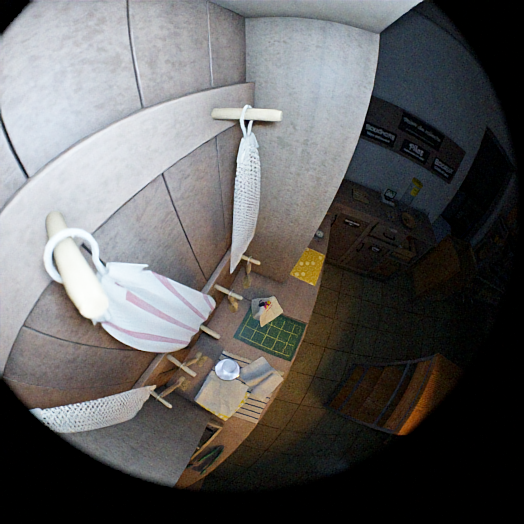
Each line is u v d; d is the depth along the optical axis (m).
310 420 0.522
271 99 0.264
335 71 0.177
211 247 0.375
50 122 0.058
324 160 0.291
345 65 0.162
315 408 0.612
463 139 0.379
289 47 0.184
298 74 0.211
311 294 0.683
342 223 1.222
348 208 1.080
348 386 0.664
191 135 0.172
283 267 0.625
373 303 1.237
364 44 0.120
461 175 0.522
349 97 0.194
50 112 0.055
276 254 0.587
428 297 0.903
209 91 0.167
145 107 0.121
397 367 0.612
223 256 0.479
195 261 0.324
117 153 0.104
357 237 1.218
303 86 0.221
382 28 0.071
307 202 0.377
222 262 0.463
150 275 0.115
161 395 0.220
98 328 0.130
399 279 1.341
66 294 0.093
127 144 0.109
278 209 0.439
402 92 0.613
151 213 0.180
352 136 0.232
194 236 0.289
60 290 0.087
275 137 0.313
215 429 0.253
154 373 0.253
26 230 0.051
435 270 0.863
